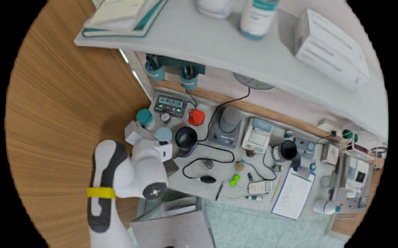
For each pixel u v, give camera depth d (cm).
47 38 29.8
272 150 95.8
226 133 96.1
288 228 155.2
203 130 100.9
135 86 101.9
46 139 39.3
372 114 25.0
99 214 27.3
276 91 70.5
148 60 59.4
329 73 26.2
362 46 26.3
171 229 83.1
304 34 24.1
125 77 86.8
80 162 60.1
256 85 55.7
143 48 30.3
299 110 77.4
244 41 29.3
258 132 93.7
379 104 25.7
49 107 39.1
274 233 155.0
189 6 32.4
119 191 42.8
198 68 64.3
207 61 29.2
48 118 39.4
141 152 49.9
